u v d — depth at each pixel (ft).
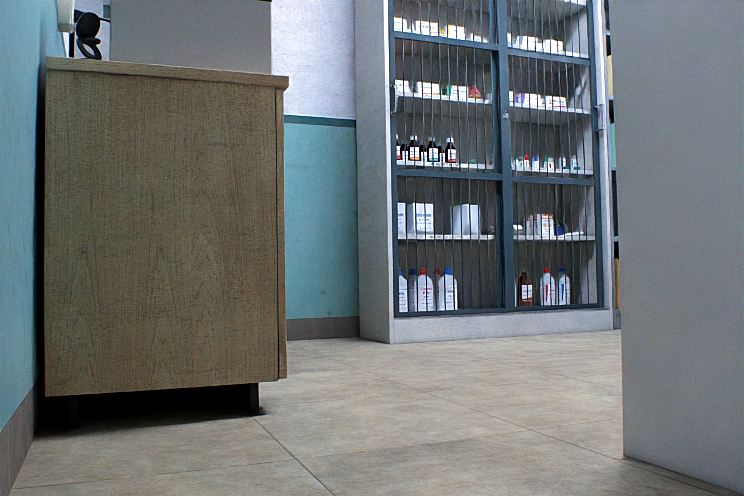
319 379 6.263
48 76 4.269
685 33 3.088
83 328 4.288
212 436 4.074
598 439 3.824
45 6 4.686
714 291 2.949
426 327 9.427
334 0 10.444
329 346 9.111
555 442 3.788
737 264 2.836
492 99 10.054
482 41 10.034
